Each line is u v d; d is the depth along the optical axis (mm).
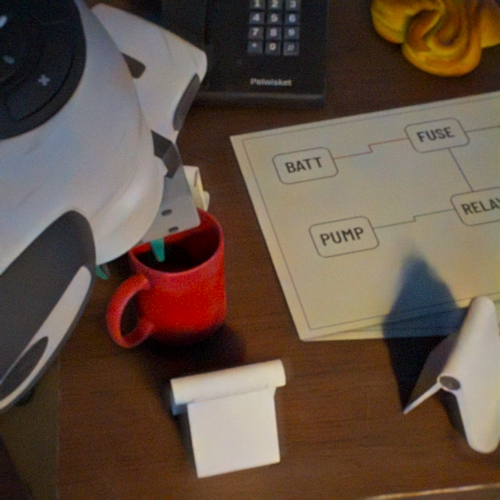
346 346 896
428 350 892
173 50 504
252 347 897
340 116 1102
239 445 804
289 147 1066
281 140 1074
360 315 910
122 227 470
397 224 988
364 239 975
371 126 1087
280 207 1007
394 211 1001
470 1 1160
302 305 920
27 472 1633
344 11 1232
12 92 339
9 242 367
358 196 1016
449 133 1078
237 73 1113
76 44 351
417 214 997
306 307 918
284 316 920
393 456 822
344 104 1116
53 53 346
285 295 928
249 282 947
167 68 499
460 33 1133
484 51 1175
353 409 852
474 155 1054
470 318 807
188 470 816
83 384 873
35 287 377
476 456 820
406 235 978
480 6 1160
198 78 510
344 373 877
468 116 1095
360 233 981
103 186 405
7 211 358
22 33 348
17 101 339
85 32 356
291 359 888
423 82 1139
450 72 1136
